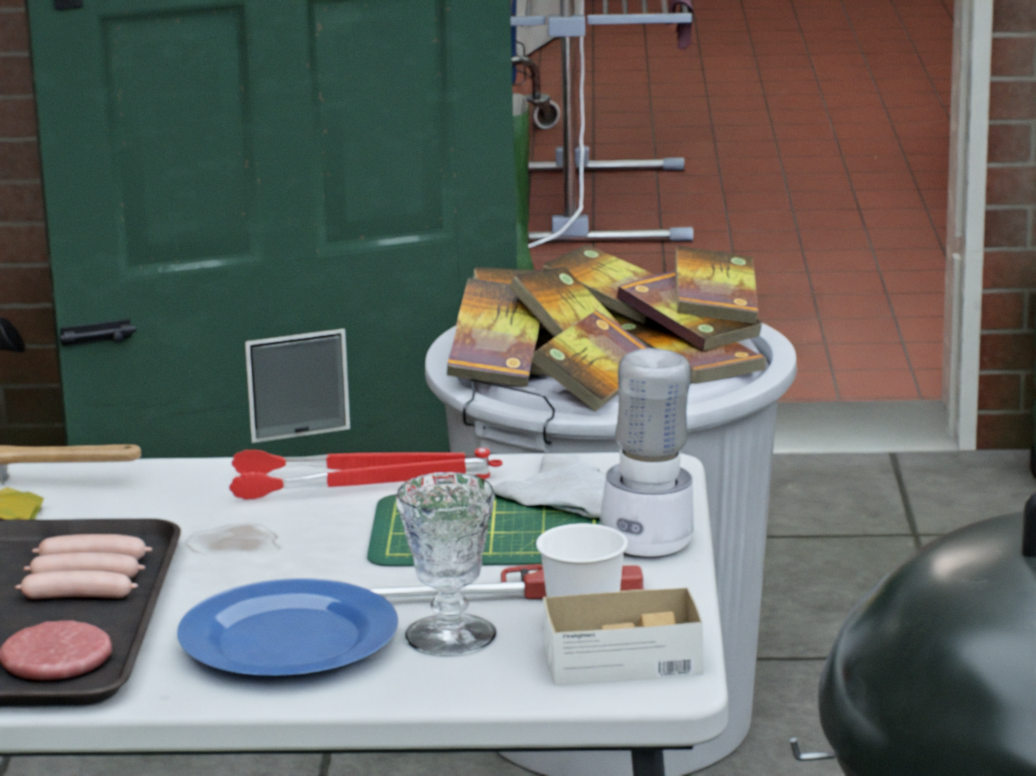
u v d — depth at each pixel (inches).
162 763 145.67
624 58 296.33
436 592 97.24
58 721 89.64
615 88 283.72
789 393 196.58
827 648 156.79
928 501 176.96
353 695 90.62
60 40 163.28
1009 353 182.59
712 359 137.36
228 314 172.66
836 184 247.54
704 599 97.06
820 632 158.82
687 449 134.59
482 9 171.28
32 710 90.19
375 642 92.76
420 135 172.99
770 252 228.66
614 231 232.09
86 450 108.37
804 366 201.90
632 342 137.98
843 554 169.31
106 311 169.95
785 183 248.29
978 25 174.60
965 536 91.18
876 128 265.76
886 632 88.02
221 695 90.87
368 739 89.45
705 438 134.87
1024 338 182.17
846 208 240.26
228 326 172.94
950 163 187.27
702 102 277.21
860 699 87.23
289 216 171.78
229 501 106.86
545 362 133.23
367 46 169.86
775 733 147.07
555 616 93.21
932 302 215.14
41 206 180.84
